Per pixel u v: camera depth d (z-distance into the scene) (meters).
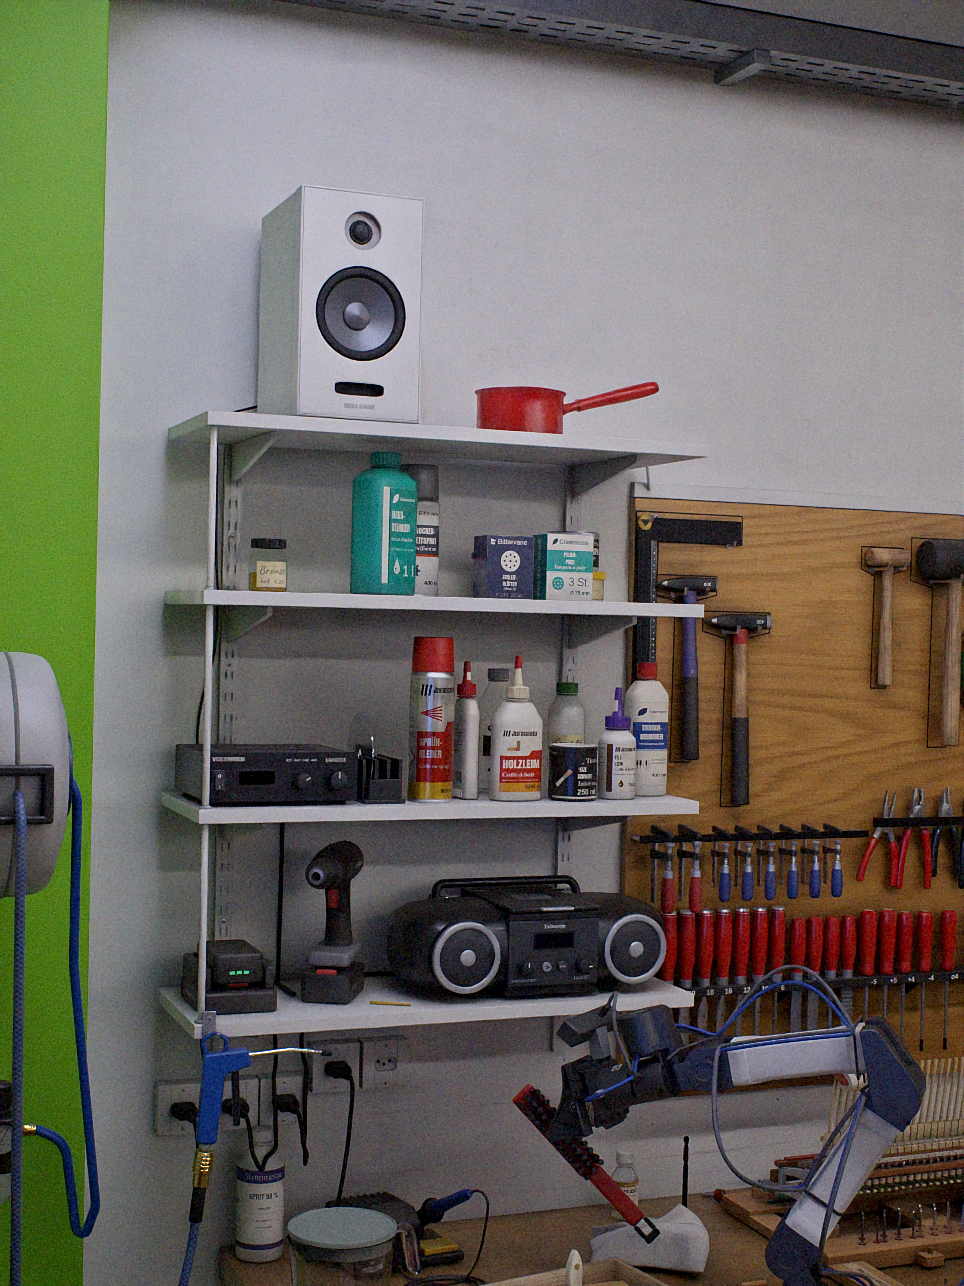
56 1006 2.367
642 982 2.727
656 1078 2.373
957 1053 3.137
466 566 2.788
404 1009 2.497
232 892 2.646
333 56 2.689
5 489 2.328
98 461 2.374
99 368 2.371
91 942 2.581
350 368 2.444
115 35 2.565
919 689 3.089
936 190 3.104
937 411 3.115
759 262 2.974
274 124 2.657
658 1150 2.939
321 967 2.549
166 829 2.619
